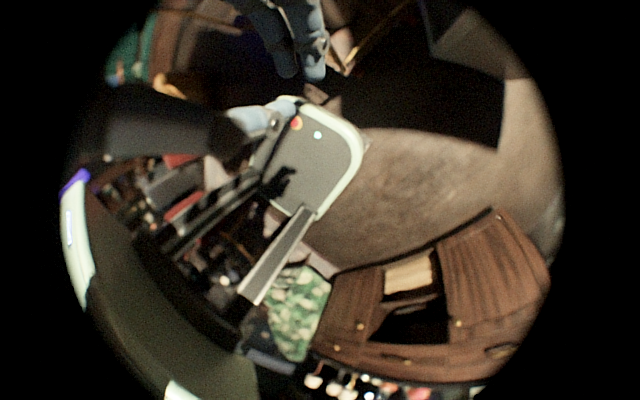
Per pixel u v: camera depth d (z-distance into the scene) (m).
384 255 0.993
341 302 0.937
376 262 1.064
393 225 0.809
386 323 0.651
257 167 0.651
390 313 0.723
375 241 0.950
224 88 0.699
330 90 0.530
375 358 0.367
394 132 0.527
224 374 0.081
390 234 0.857
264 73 0.566
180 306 0.177
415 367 0.201
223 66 0.584
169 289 0.185
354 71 0.355
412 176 0.597
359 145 0.423
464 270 0.365
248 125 0.053
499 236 0.261
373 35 0.212
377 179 0.697
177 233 0.310
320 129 0.429
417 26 0.167
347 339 0.590
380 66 0.374
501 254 0.214
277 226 1.364
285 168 0.584
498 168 0.294
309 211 0.641
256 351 2.246
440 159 0.479
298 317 0.863
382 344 0.418
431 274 0.567
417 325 0.578
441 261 0.521
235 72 0.600
